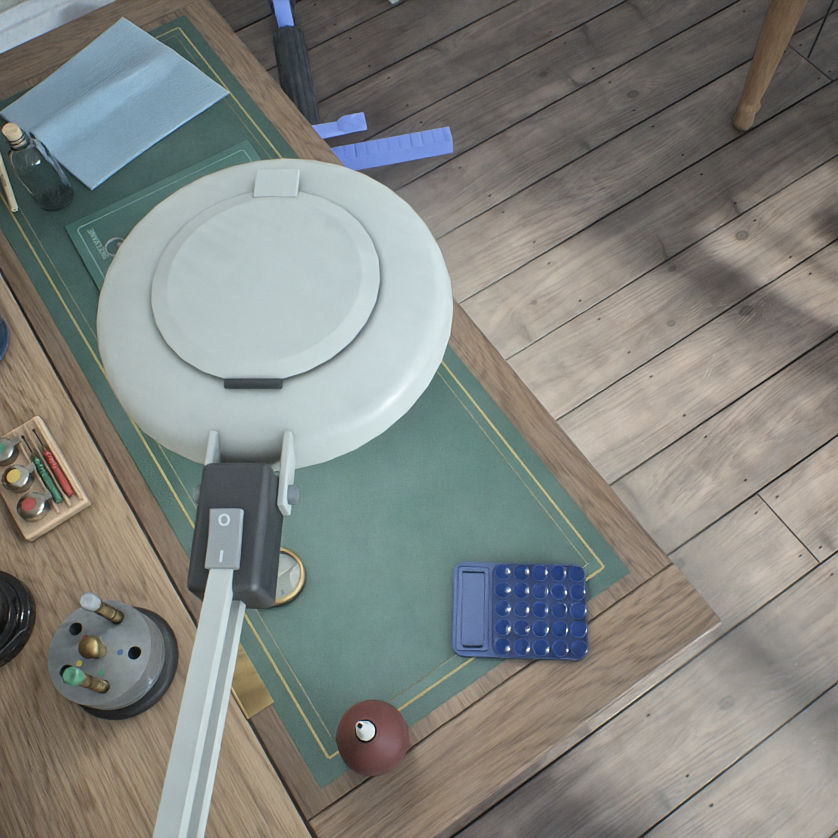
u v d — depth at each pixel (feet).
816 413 5.223
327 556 2.408
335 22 6.806
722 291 5.613
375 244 1.505
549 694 2.230
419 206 6.010
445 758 2.175
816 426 5.187
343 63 6.614
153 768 2.193
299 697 2.250
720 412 5.253
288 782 2.166
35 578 2.417
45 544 2.458
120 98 3.146
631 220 5.880
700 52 6.505
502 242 5.850
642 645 2.274
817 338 5.439
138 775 2.187
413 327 1.448
